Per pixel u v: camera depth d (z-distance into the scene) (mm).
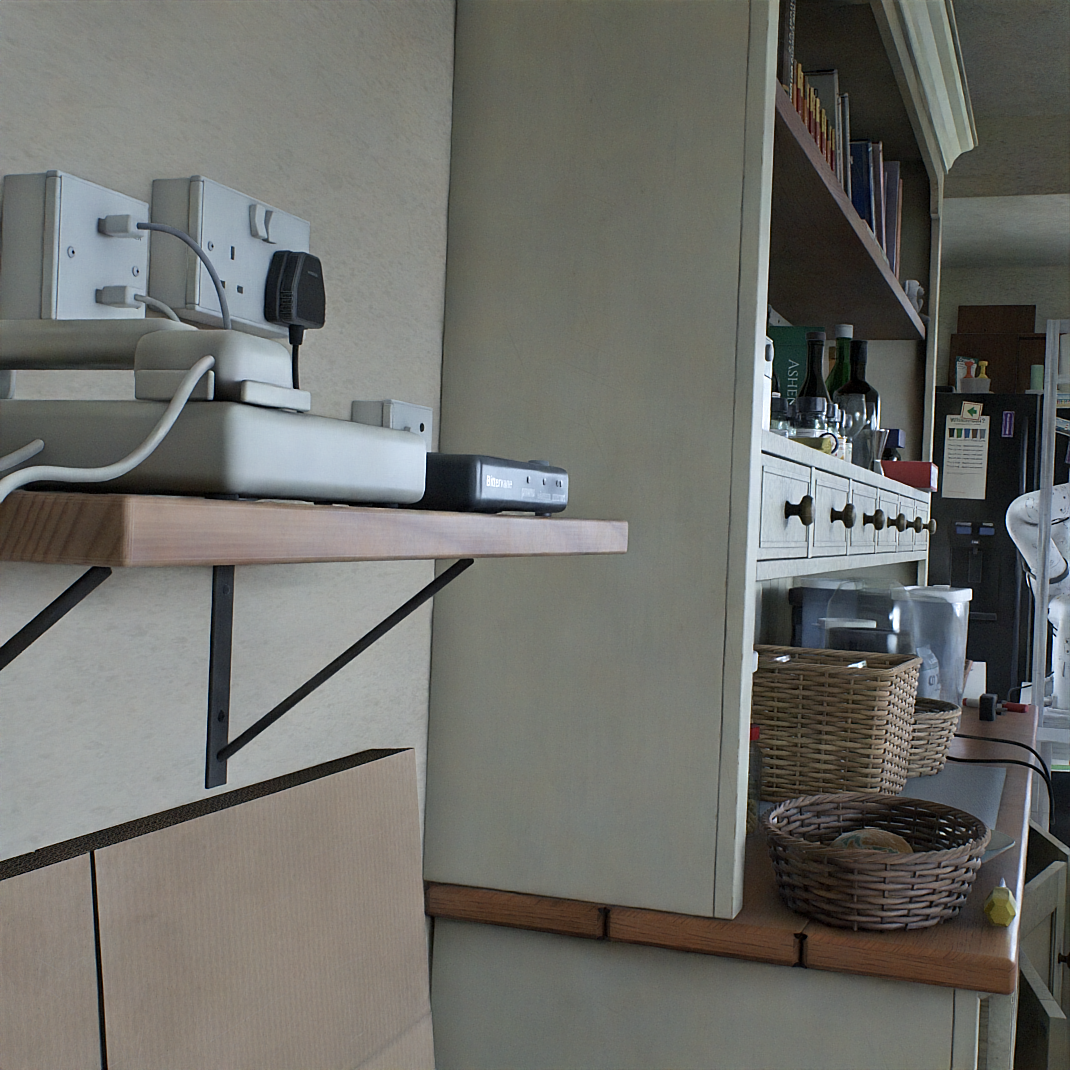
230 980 967
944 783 2021
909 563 3178
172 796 994
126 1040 858
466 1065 1407
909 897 1276
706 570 1309
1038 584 3651
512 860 1369
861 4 2254
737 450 1300
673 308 1320
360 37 1211
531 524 849
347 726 1239
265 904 1015
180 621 994
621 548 1028
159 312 957
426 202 1349
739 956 1289
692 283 1315
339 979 1110
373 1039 1155
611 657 1338
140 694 954
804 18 2325
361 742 1265
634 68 1334
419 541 700
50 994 797
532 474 922
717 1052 1326
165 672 980
